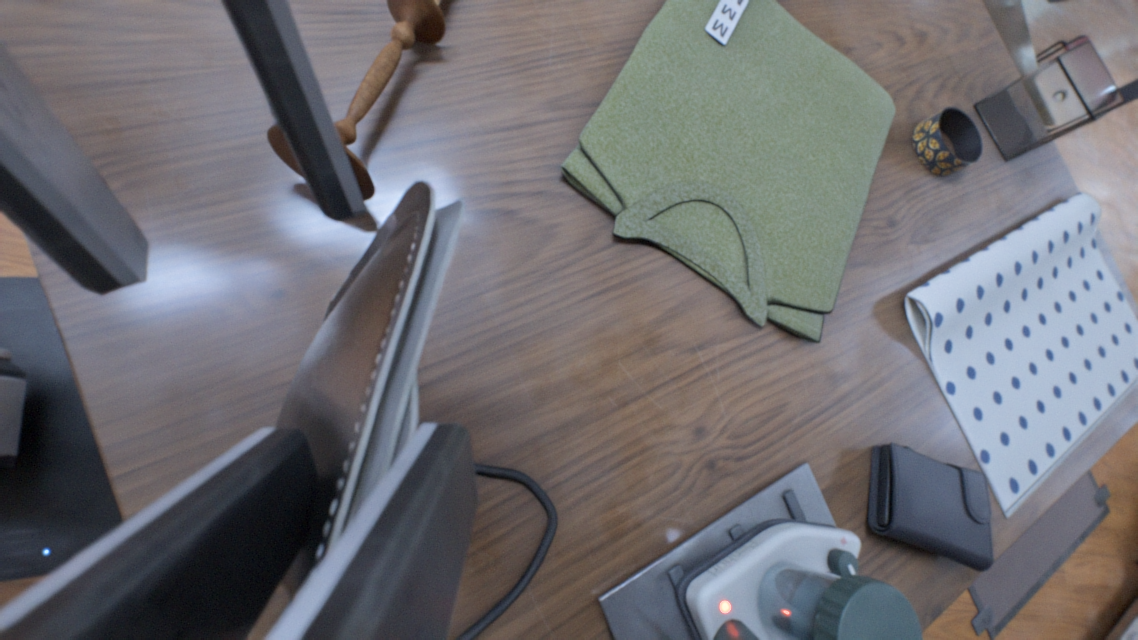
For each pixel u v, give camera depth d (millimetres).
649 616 294
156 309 251
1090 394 491
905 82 500
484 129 333
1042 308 493
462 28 344
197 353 253
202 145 274
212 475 74
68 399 718
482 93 338
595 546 299
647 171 359
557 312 323
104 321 243
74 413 717
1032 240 480
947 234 472
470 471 89
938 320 413
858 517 368
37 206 76
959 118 485
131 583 55
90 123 258
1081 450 471
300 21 307
